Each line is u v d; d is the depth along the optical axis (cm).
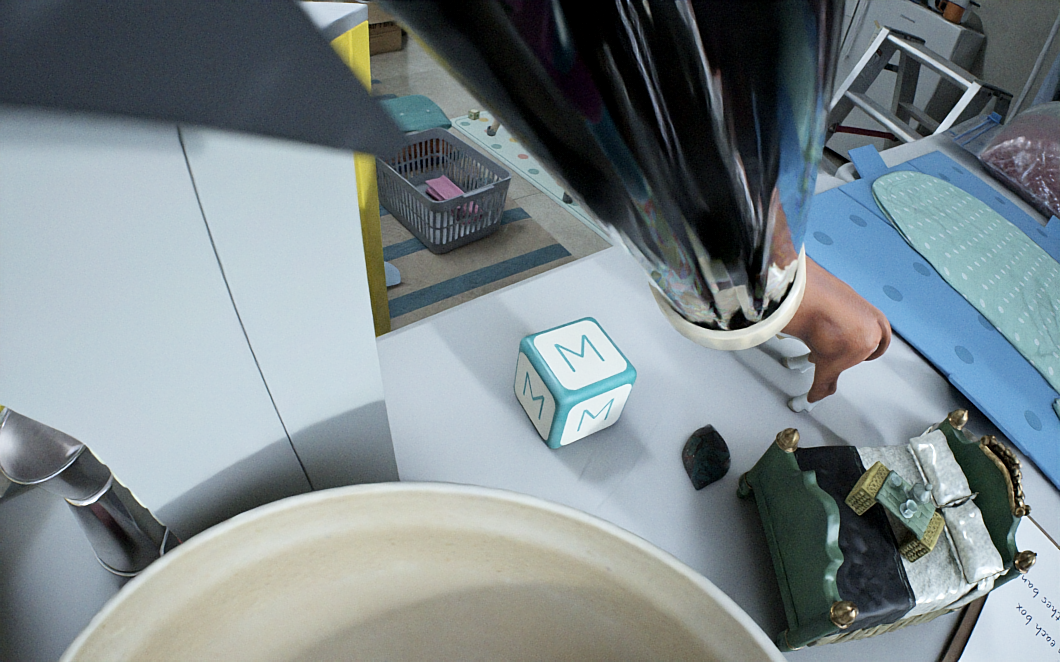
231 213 8.2
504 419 25.2
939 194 48.7
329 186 9.4
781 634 18.0
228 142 7.4
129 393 8.3
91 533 15.9
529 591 13.7
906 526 16.9
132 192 6.6
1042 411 28.4
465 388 26.2
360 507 11.2
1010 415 27.8
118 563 17.0
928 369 30.9
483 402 25.8
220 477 11.4
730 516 22.8
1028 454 25.9
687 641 11.1
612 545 11.1
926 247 40.0
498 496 11.2
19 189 5.2
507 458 23.8
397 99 184.0
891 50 140.2
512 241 156.7
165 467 9.9
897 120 138.5
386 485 11.0
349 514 11.2
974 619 19.0
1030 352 32.3
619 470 24.0
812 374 29.4
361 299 11.9
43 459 14.8
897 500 17.5
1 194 5.0
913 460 20.8
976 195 52.4
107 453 8.5
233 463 11.5
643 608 11.7
